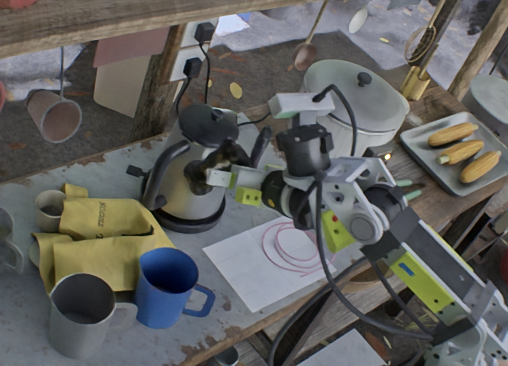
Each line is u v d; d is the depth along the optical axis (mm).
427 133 1936
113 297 1111
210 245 1399
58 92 2772
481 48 2852
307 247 1483
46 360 1108
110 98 2764
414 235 865
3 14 841
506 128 2279
